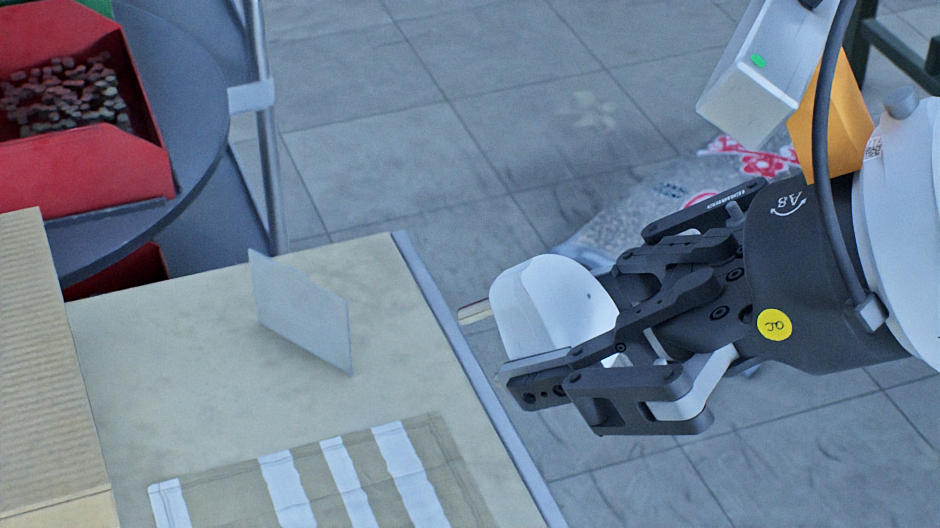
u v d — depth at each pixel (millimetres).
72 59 1354
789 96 457
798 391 2149
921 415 2107
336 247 1111
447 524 888
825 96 457
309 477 920
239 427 958
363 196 2549
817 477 2012
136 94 1353
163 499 907
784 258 516
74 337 1030
